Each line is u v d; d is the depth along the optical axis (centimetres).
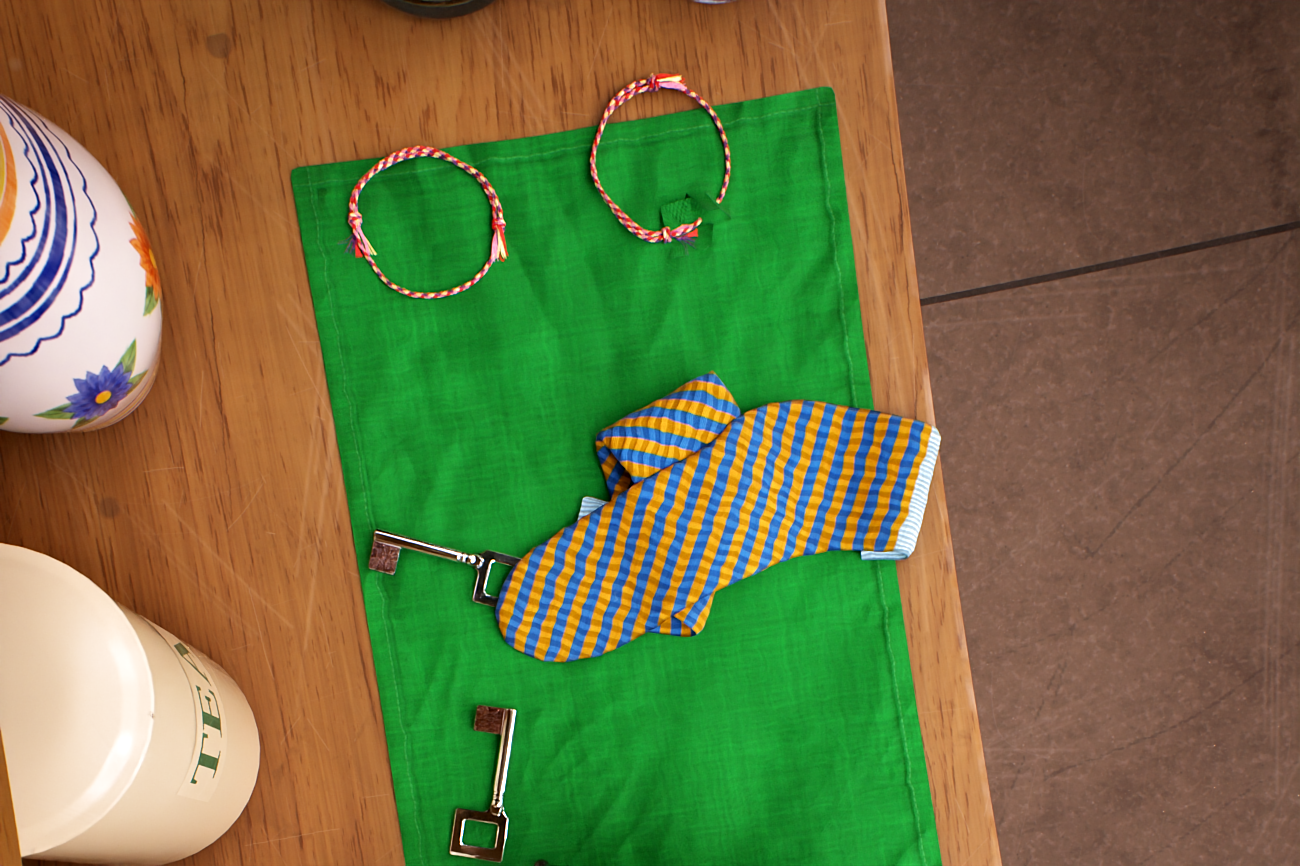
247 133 58.1
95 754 43.4
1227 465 147.6
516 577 56.5
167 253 57.9
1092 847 146.1
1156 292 148.3
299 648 57.4
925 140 148.8
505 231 57.9
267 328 57.9
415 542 56.6
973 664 146.7
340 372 57.7
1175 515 147.4
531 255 57.9
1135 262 148.4
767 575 57.4
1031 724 146.5
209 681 51.7
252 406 57.7
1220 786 146.4
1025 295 148.2
